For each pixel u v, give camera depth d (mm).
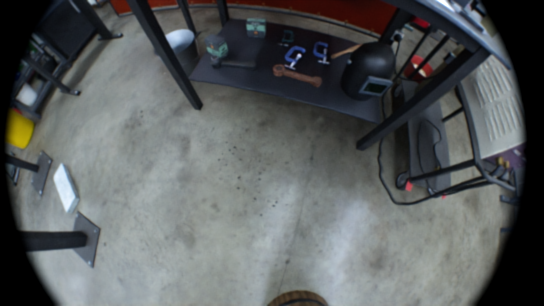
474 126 434
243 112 1085
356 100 802
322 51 915
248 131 1042
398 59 1301
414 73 917
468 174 929
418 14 248
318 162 980
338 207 896
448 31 238
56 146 1021
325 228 861
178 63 725
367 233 842
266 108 1094
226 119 1070
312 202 908
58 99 1217
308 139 1025
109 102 1147
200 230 857
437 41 1520
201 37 1354
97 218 846
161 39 562
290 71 826
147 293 715
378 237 830
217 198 915
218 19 1451
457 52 551
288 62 878
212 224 869
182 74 786
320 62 883
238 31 978
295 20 1432
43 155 977
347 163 976
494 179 323
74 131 1066
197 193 923
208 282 763
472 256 704
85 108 1143
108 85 1214
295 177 953
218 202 908
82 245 736
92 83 1244
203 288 750
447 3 209
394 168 962
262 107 1096
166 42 596
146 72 1234
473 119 441
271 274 784
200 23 1439
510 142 258
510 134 259
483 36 182
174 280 757
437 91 405
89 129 1067
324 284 758
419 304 651
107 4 2010
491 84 337
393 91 1164
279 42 936
